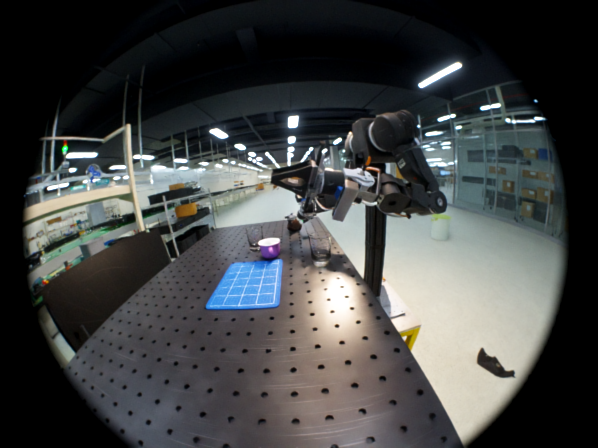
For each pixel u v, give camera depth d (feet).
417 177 1.287
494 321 2.567
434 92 10.684
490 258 5.125
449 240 7.609
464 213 12.082
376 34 8.979
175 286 1.912
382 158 1.663
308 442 0.473
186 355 0.979
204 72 12.787
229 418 0.599
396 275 5.710
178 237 7.829
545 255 3.416
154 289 1.835
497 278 3.909
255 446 0.451
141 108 10.155
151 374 0.759
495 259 4.935
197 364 0.918
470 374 1.779
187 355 0.981
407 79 10.464
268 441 0.482
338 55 12.889
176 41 6.061
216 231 4.378
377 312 1.280
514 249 5.047
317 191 1.281
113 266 2.166
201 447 0.392
